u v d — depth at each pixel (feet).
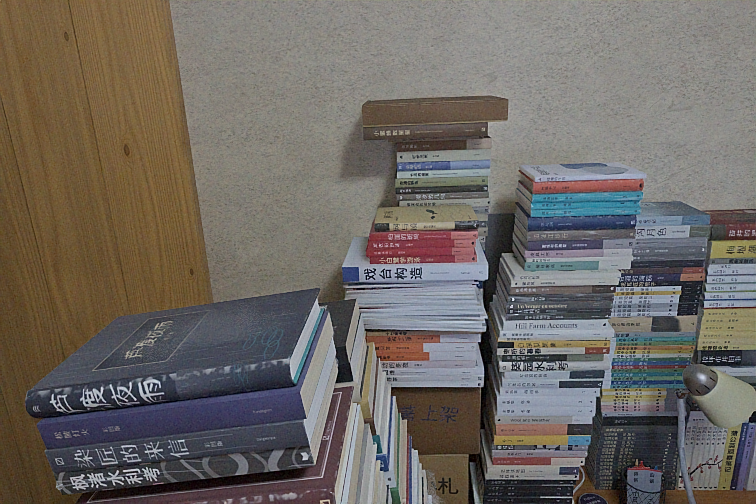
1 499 5.685
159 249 4.728
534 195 3.480
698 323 4.350
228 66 4.385
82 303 4.929
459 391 4.026
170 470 1.405
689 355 4.383
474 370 3.834
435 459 4.207
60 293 4.910
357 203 4.677
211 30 4.308
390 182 4.606
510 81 4.307
